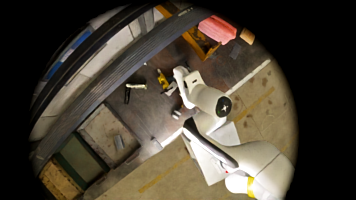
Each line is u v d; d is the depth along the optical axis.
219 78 0.736
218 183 1.856
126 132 0.802
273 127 1.679
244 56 0.705
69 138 0.776
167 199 1.911
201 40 0.360
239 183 0.564
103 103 0.697
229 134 0.913
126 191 1.883
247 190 0.512
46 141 0.363
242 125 1.676
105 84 0.342
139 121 0.790
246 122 1.667
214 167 0.967
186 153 1.757
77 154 0.834
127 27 0.603
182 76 0.471
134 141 0.814
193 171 1.813
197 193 1.890
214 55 0.672
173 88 0.712
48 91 0.351
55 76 0.342
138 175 1.826
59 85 0.365
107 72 0.356
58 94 0.664
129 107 0.773
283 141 1.724
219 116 0.381
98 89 0.340
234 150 0.346
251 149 0.320
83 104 0.348
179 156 1.766
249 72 0.725
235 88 0.746
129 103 0.768
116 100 0.764
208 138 0.405
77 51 0.328
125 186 1.865
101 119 0.785
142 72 0.731
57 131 0.362
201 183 1.854
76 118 0.368
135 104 0.769
